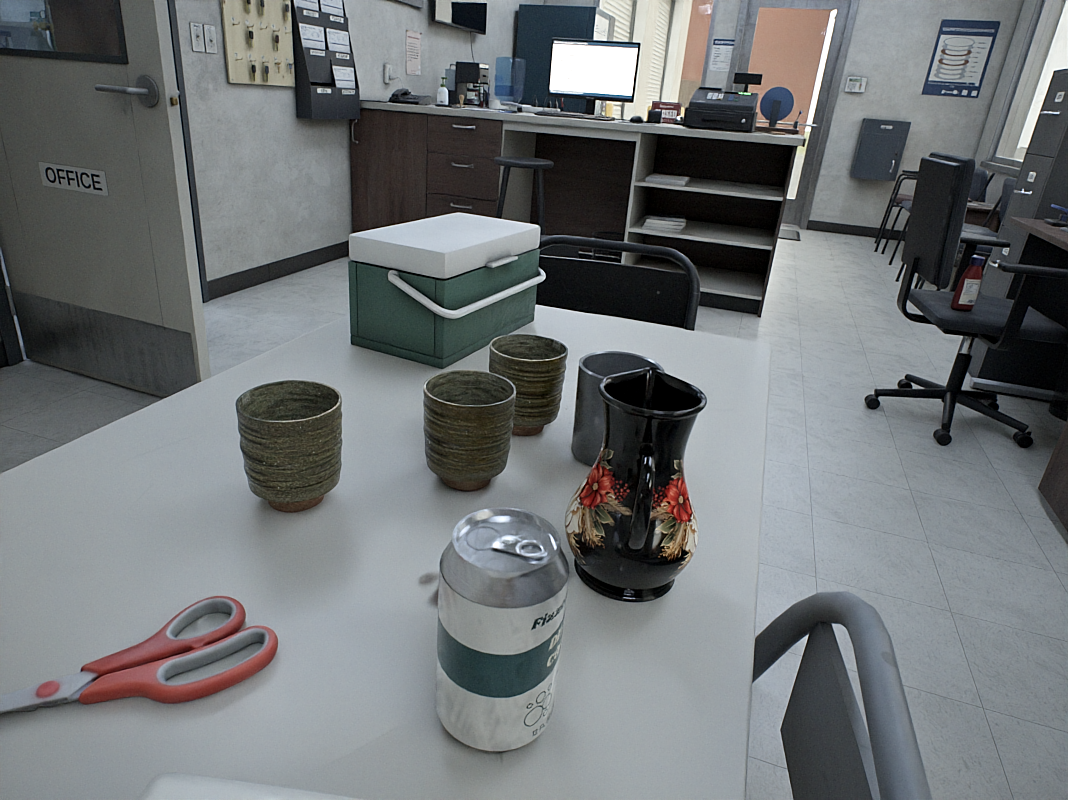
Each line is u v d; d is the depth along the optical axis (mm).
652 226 3945
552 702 373
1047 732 1333
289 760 358
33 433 2122
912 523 1995
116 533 520
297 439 518
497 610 321
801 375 3066
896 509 2061
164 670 393
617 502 463
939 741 1296
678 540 466
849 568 1775
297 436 517
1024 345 3017
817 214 6907
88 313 2391
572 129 3868
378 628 448
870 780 370
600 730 388
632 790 355
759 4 6577
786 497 2081
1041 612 1665
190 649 412
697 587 509
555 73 4140
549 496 611
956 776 1228
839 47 6451
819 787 441
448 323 853
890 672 378
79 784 338
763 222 4257
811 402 2785
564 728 387
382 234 877
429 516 570
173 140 1995
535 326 1057
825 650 465
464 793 347
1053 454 2123
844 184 6733
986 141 6040
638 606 485
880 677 375
